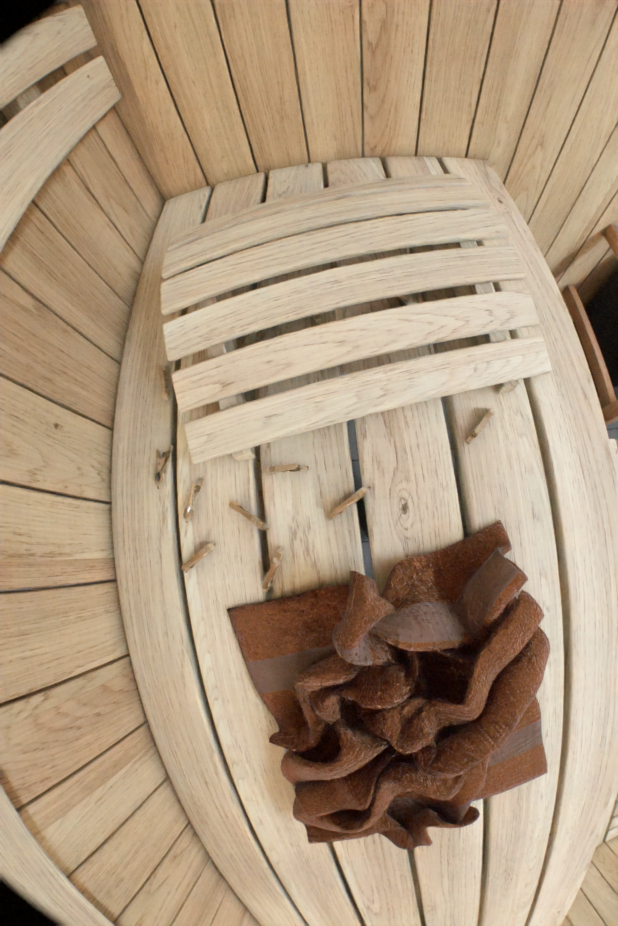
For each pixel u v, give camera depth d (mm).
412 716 257
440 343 374
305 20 176
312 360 316
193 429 314
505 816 260
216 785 270
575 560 328
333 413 323
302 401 320
